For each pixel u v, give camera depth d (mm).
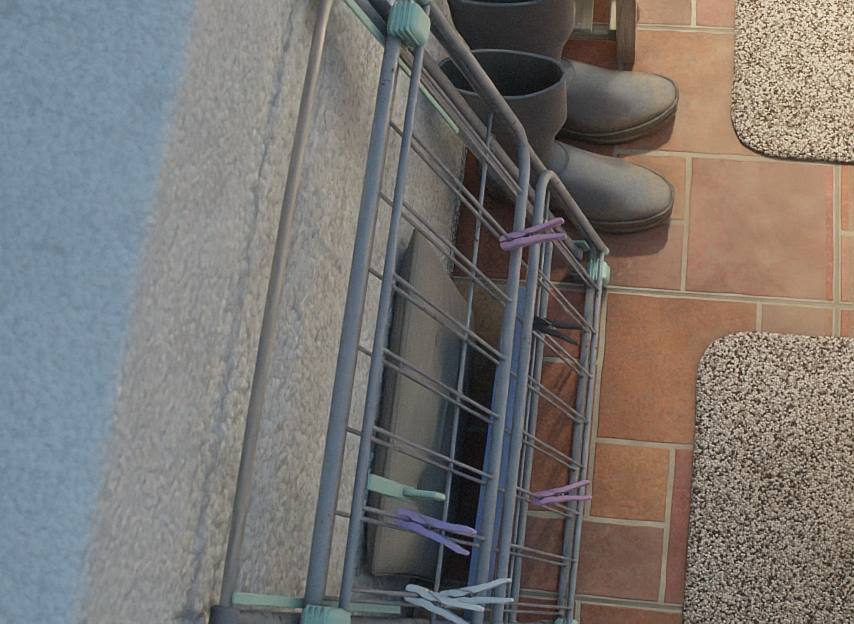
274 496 849
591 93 1492
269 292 745
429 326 1208
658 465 1439
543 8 1268
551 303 1530
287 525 890
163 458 470
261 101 754
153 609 467
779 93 1554
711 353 1463
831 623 1333
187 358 490
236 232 732
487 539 1054
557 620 1366
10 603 389
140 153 445
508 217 1579
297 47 820
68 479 407
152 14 460
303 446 912
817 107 1537
